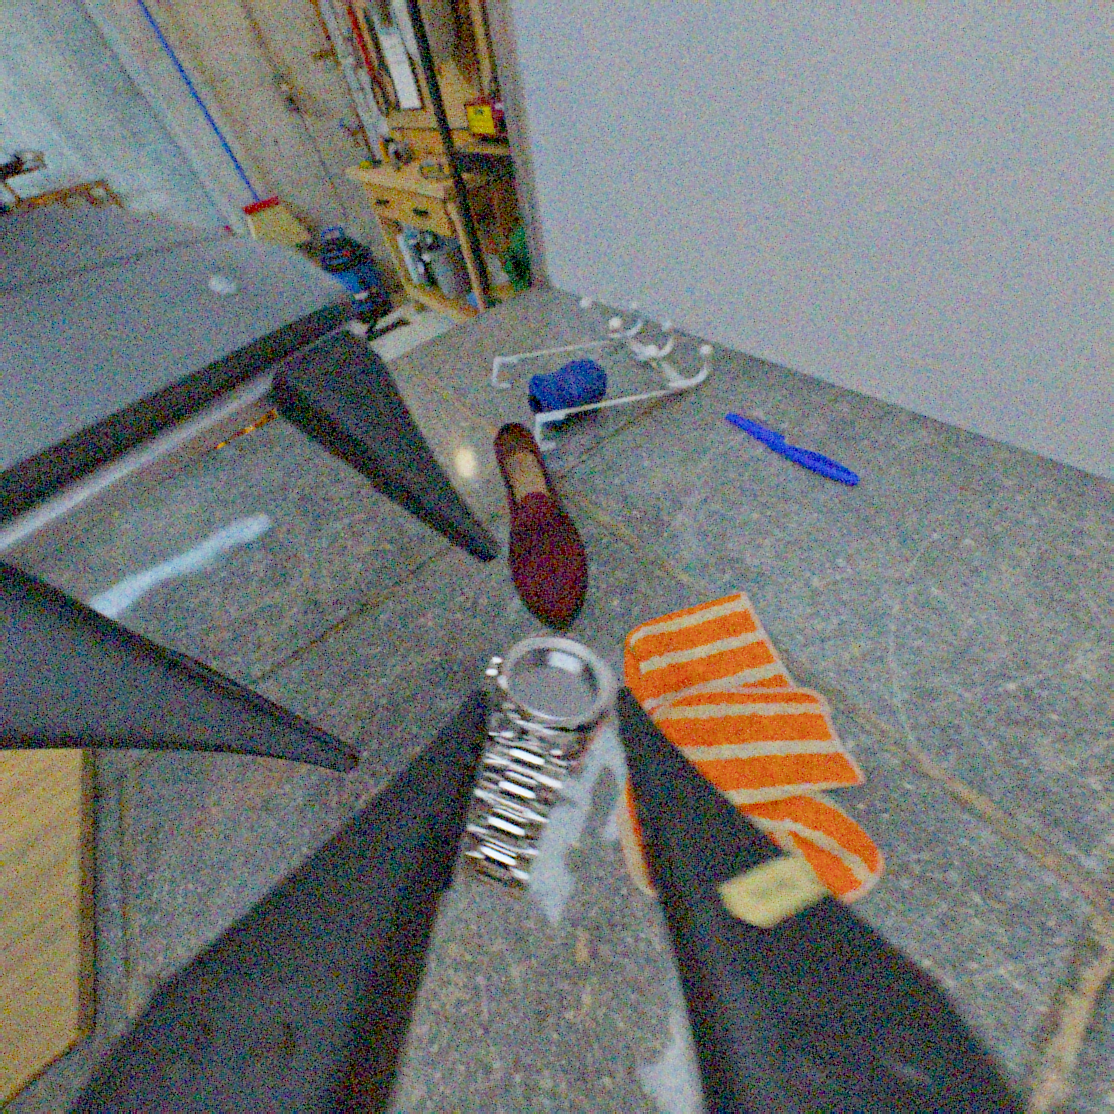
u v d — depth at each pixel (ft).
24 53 6.608
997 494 1.345
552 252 2.686
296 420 0.389
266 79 6.847
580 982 0.830
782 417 1.725
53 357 0.260
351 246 8.112
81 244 0.289
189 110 6.547
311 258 8.586
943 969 0.765
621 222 2.143
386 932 0.184
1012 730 0.964
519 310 2.751
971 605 1.148
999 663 1.052
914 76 1.135
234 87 6.690
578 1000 0.815
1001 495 1.340
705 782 0.262
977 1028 0.719
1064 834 0.847
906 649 1.107
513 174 3.428
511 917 0.906
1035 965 0.751
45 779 1.229
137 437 0.300
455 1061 0.793
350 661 1.355
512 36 1.994
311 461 2.080
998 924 0.787
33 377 0.251
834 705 1.054
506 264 4.501
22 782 1.235
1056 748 0.932
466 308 7.158
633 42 1.611
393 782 0.273
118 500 0.298
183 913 1.008
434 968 0.877
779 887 0.194
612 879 0.918
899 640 1.123
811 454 1.529
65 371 0.260
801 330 1.768
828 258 1.538
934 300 1.378
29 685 0.224
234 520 1.894
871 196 1.346
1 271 0.261
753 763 0.961
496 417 2.054
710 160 1.649
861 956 0.167
